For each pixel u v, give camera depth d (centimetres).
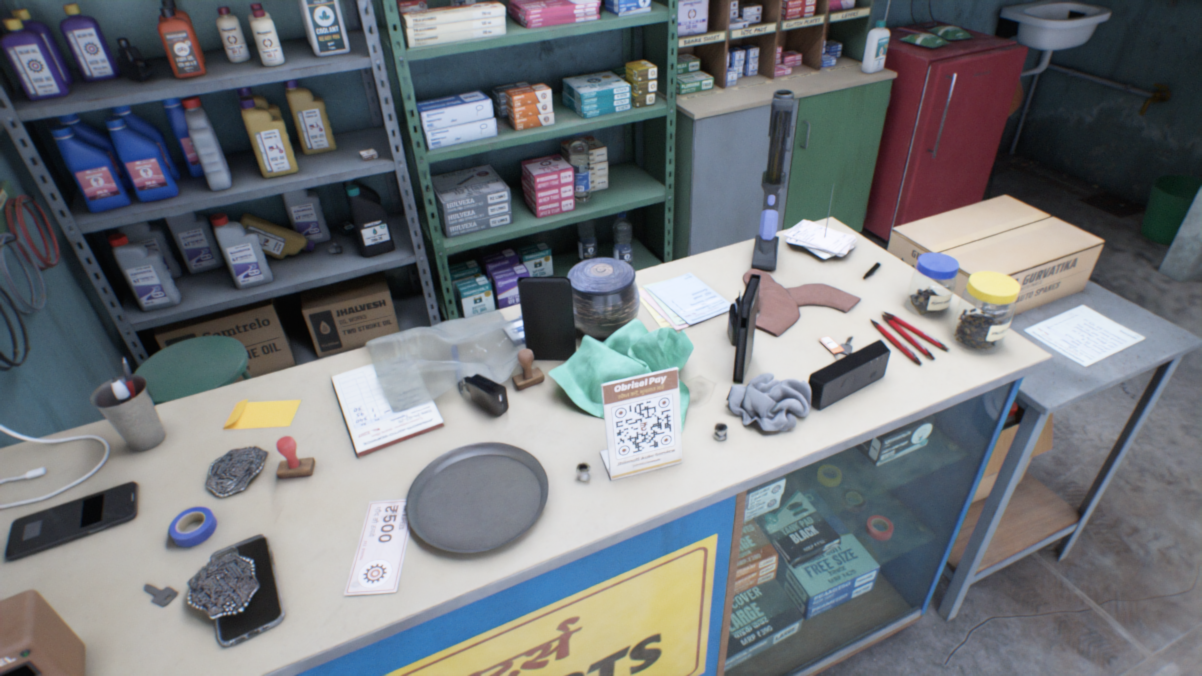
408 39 210.1
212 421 115.7
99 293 208.1
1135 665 168.8
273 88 231.0
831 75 283.8
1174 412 235.6
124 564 93.9
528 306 118.4
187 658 83.1
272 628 85.8
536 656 107.4
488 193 250.2
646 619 115.4
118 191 202.1
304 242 245.0
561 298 117.0
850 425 109.8
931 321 130.5
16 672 73.2
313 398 119.4
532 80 266.0
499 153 276.1
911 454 156.3
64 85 185.2
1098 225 336.5
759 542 146.3
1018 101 327.1
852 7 290.0
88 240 226.7
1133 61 336.7
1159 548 194.2
